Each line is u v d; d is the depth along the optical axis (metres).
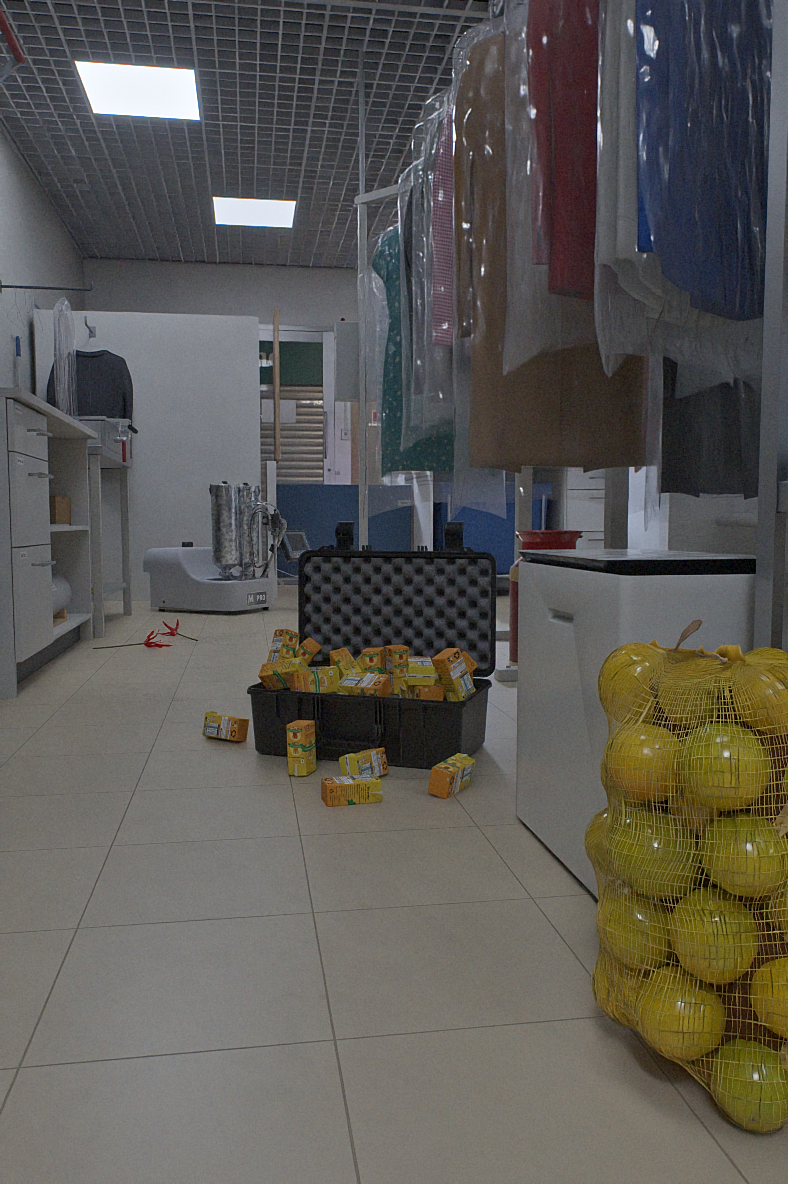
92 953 1.091
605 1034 0.918
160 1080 0.843
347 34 4.227
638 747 0.814
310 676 1.991
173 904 1.231
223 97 4.831
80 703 2.595
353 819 1.581
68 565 3.949
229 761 1.965
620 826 0.829
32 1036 0.915
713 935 0.760
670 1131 0.772
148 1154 0.744
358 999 0.985
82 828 1.537
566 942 1.118
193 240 7.342
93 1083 0.839
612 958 0.891
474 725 1.982
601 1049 0.892
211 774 1.864
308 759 1.852
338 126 5.218
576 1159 0.738
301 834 1.506
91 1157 0.741
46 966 1.060
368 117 5.145
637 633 1.131
